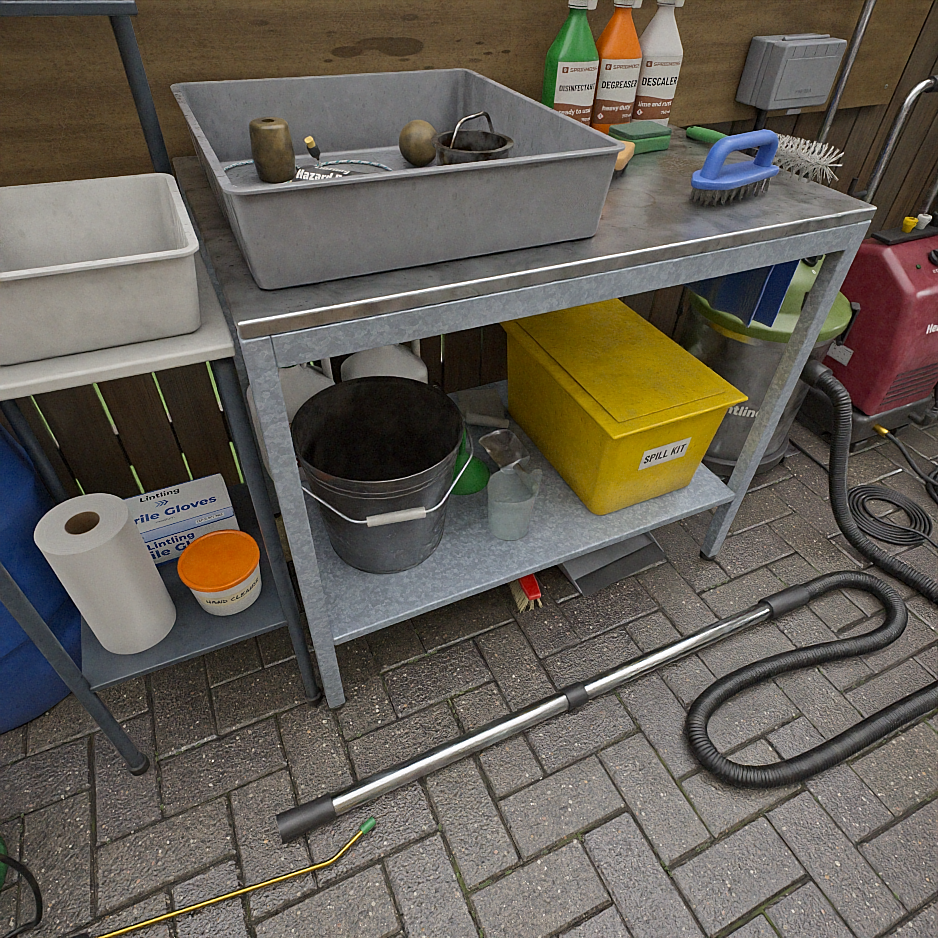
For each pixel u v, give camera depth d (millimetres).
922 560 1488
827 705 1208
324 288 686
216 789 1059
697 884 981
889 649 1307
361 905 947
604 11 1162
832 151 1661
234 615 1004
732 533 1537
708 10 1247
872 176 1496
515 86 1177
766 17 1310
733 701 1208
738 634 1320
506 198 719
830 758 1100
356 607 1073
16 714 1097
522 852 1005
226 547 999
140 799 1046
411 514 966
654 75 1137
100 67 911
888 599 1363
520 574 1147
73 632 1130
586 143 795
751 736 1159
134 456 1346
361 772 1088
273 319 638
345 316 670
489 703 1189
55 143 942
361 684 1207
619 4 1059
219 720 1147
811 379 1385
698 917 952
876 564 1459
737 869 998
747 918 954
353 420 1161
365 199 650
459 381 1603
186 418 1341
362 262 696
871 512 1603
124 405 1266
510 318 767
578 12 1031
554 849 1012
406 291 688
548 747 1130
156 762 1092
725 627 1284
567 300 788
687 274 850
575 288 781
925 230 1570
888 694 1232
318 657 1039
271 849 997
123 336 636
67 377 607
